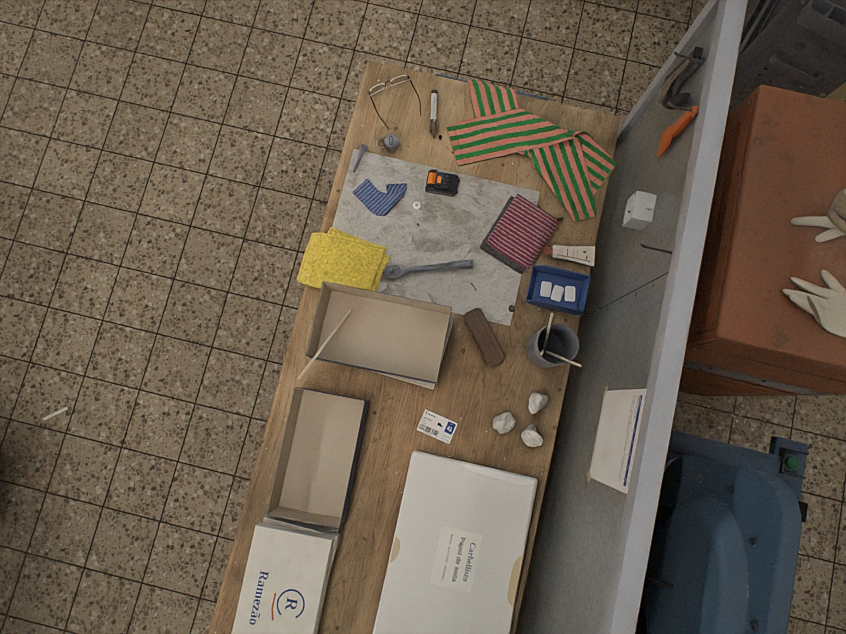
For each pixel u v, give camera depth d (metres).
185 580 2.405
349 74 2.731
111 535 2.432
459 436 1.644
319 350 1.449
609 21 2.767
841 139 1.358
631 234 1.544
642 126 1.698
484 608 1.544
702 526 1.177
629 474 1.152
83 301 2.576
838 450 2.475
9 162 2.671
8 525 2.439
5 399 2.515
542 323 1.690
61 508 2.448
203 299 2.576
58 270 2.597
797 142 1.358
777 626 1.023
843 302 1.290
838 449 2.476
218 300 2.576
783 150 1.355
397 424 1.649
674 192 1.286
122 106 2.710
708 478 1.256
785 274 1.312
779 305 1.302
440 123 1.781
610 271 1.668
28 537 2.431
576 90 2.716
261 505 1.618
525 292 1.704
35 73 2.735
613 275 1.625
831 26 1.733
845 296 1.289
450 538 1.570
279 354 2.540
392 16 2.773
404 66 2.736
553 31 2.760
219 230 2.622
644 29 2.760
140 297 2.578
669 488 1.372
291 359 1.677
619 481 1.197
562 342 1.662
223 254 2.606
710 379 1.883
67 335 2.554
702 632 1.103
